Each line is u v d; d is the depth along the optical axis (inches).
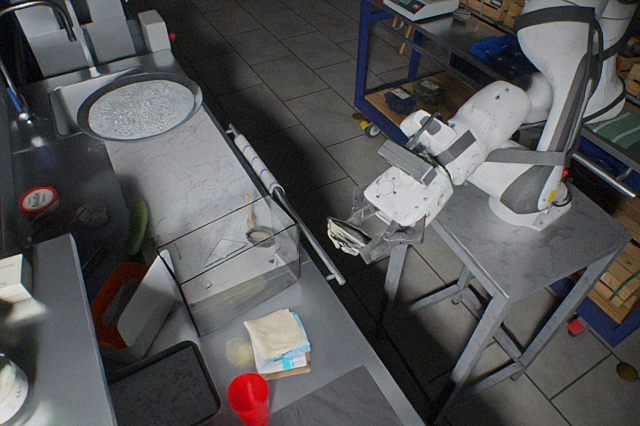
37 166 50.69
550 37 24.55
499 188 27.50
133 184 48.49
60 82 63.90
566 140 24.97
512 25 76.88
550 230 43.66
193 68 135.86
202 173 49.76
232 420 31.41
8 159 50.06
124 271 36.98
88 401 18.00
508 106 25.59
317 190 98.18
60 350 19.56
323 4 171.15
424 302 72.22
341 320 37.09
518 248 42.06
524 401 66.14
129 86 51.30
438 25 78.44
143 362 33.23
